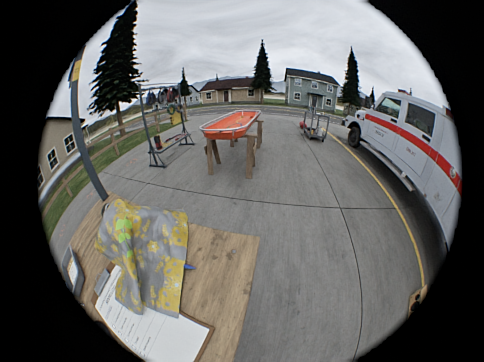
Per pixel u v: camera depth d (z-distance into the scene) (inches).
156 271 7.03
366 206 54.02
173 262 8.13
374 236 38.00
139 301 3.82
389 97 53.43
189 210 55.96
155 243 8.52
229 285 7.45
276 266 36.02
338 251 37.20
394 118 54.13
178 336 2.92
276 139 137.49
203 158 99.82
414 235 26.46
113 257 5.33
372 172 84.57
